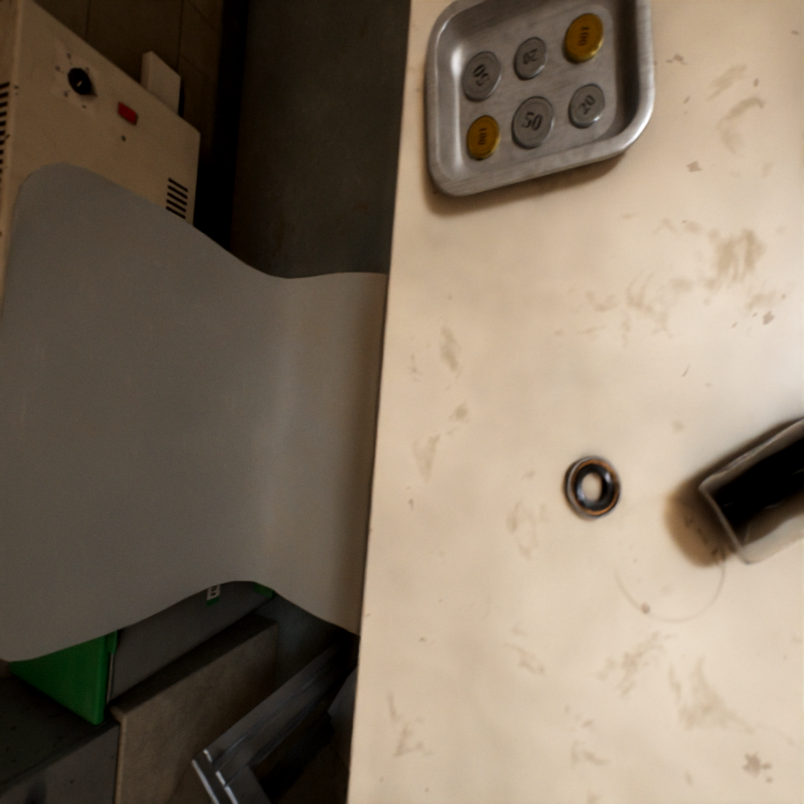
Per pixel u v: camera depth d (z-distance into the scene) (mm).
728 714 243
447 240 319
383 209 1175
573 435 280
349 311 688
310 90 1285
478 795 296
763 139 246
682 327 258
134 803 875
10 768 714
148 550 588
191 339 609
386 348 336
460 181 294
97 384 519
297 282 710
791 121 241
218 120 1316
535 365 291
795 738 231
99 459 529
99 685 786
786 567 235
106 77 925
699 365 254
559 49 289
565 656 278
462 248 314
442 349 318
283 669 1251
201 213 1289
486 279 307
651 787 256
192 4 1215
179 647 956
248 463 699
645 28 252
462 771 301
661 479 260
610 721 266
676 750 252
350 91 1230
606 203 277
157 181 1046
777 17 245
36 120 818
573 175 286
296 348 719
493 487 299
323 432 705
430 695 312
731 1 254
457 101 316
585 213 282
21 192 438
